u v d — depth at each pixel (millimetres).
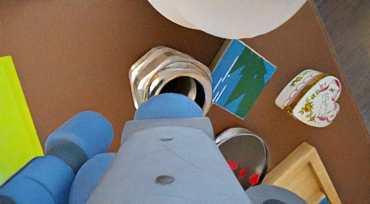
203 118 63
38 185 84
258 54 223
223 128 241
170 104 77
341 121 295
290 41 243
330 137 295
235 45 213
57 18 173
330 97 234
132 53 195
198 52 213
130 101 204
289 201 72
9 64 169
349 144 310
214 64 214
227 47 211
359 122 306
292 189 288
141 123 61
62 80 183
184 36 206
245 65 221
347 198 336
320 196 297
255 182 254
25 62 173
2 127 176
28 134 183
